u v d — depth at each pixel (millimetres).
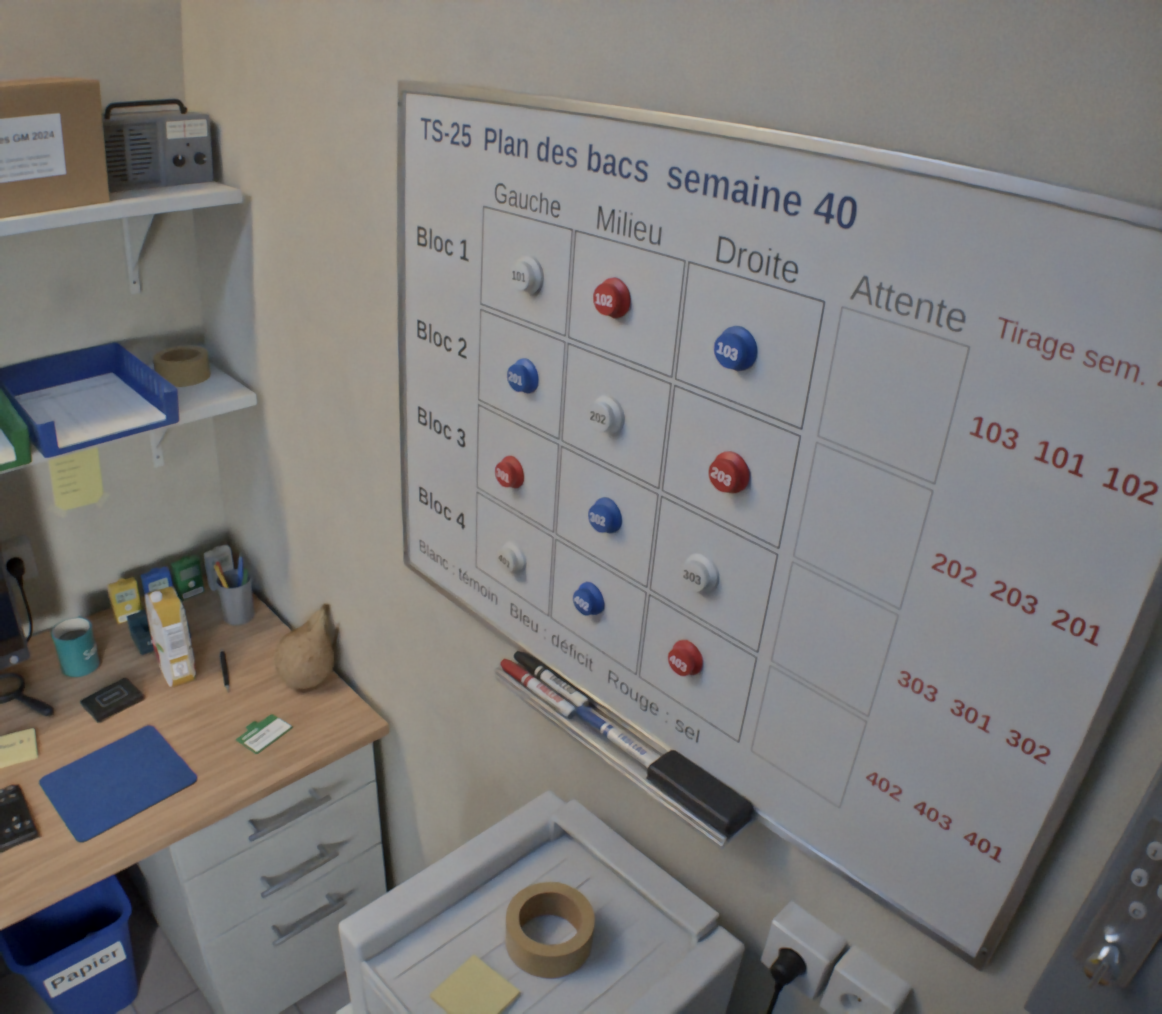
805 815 966
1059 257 620
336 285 1391
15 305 1546
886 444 771
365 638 1678
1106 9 554
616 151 892
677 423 941
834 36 706
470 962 1034
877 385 761
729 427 892
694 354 898
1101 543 656
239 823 1521
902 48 669
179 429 1895
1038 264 633
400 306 1241
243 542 2016
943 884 853
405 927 1063
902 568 794
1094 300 611
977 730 781
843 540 832
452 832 1660
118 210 1363
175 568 1906
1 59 1362
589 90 912
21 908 1212
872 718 864
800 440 836
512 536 1211
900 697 833
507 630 1286
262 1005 1744
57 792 1417
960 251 673
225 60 1469
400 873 1924
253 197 1520
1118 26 552
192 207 1453
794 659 916
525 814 1221
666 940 1092
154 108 1593
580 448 1061
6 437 1436
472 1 996
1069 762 722
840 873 945
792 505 864
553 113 938
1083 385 634
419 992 1000
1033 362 657
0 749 1477
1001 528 714
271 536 1878
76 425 1488
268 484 1810
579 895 1090
